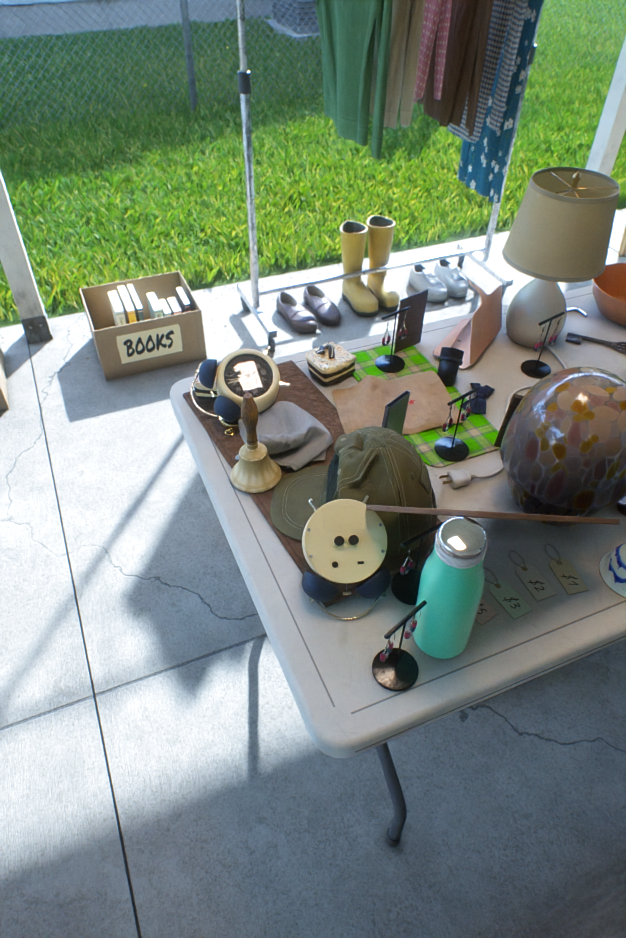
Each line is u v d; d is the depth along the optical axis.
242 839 1.327
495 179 2.555
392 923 1.226
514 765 1.439
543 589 0.889
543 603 0.874
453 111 2.286
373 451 0.893
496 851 1.316
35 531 1.911
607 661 1.624
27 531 1.910
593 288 1.373
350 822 1.352
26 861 1.295
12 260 2.385
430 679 0.793
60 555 1.848
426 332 1.354
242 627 1.684
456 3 2.112
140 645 1.644
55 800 1.377
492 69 2.210
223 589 1.769
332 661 0.809
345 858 1.304
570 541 0.952
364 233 2.641
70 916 1.229
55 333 2.675
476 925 1.225
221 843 1.321
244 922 1.225
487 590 0.888
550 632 0.841
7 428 2.242
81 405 2.337
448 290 2.918
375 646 0.824
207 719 1.507
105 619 1.698
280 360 1.276
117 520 1.945
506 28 2.112
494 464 1.068
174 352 2.477
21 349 2.589
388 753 1.213
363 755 1.451
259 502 0.995
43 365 2.512
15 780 1.406
